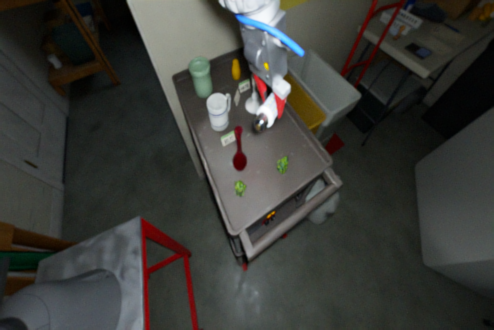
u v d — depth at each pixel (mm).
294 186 578
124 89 2176
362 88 1635
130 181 1586
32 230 1186
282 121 711
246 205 550
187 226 1396
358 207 1452
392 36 1268
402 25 1195
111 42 2691
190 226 1396
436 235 1211
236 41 909
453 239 1097
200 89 743
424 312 1128
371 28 1324
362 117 1744
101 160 1694
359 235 1350
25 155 1326
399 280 1211
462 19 1373
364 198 1488
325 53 1387
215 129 681
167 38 732
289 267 1255
